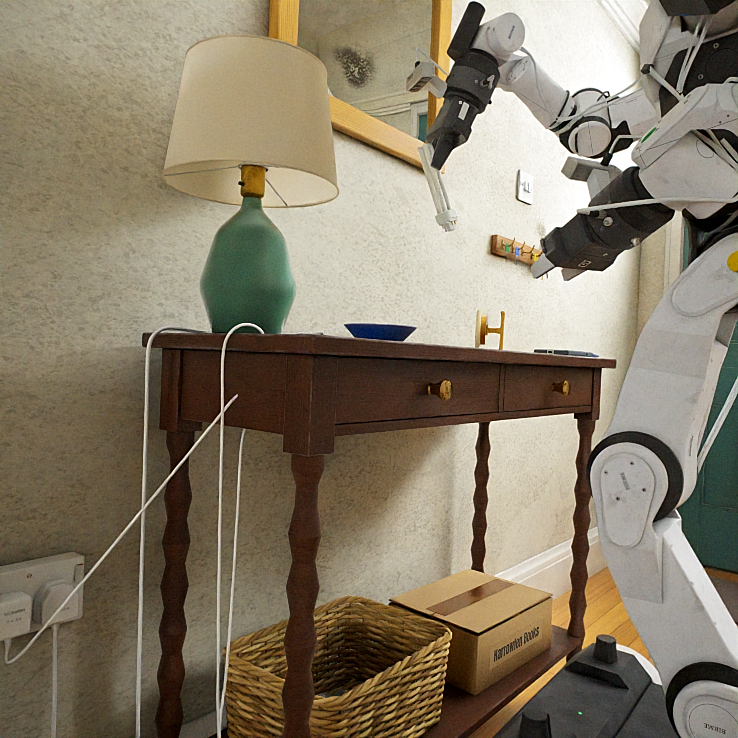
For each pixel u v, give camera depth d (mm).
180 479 936
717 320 913
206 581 1065
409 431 1494
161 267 977
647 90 967
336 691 1139
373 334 906
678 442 966
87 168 882
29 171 824
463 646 1210
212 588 1076
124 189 925
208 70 837
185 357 916
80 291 882
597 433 2444
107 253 909
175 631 935
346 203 1294
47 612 806
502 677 1262
